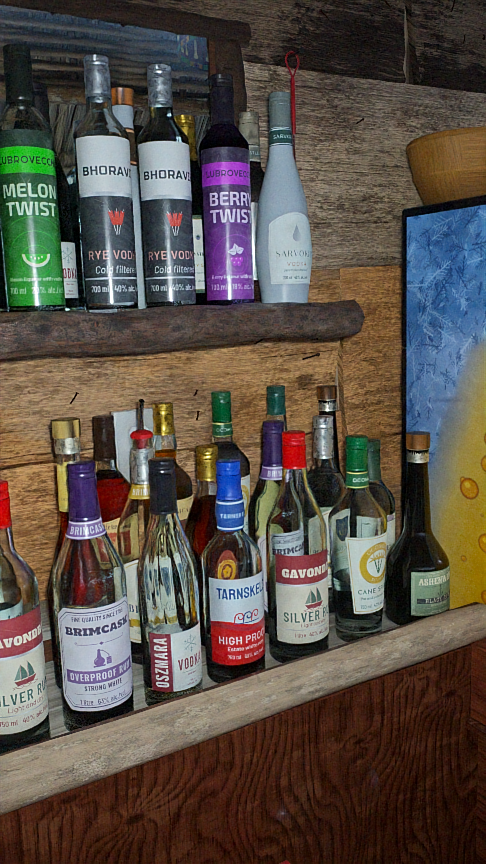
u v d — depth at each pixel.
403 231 1.255
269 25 1.278
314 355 1.317
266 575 1.109
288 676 0.944
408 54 1.459
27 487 1.146
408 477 1.126
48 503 1.167
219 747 0.905
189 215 0.986
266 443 1.104
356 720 1.015
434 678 1.083
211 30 1.156
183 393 1.252
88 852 0.832
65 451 0.941
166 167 0.957
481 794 1.158
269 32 1.279
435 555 1.117
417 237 1.230
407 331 1.274
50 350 0.879
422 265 1.228
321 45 1.337
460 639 1.083
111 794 0.837
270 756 0.946
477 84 1.530
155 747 0.844
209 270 1.036
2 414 1.104
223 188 1.007
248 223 1.031
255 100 1.262
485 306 1.131
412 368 1.275
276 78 1.276
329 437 1.171
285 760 0.960
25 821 0.789
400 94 1.416
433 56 1.466
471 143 1.169
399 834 1.087
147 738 0.840
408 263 1.254
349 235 1.379
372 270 1.428
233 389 1.299
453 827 1.147
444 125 1.480
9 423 1.110
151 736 0.843
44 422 1.136
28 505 1.150
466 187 1.201
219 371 1.280
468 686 1.123
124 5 1.083
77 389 1.154
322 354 1.383
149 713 0.861
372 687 1.022
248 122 1.137
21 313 0.866
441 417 1.232
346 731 1.008
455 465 1.219
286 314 1.035
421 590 1.110
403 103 1.421
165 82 0.959
